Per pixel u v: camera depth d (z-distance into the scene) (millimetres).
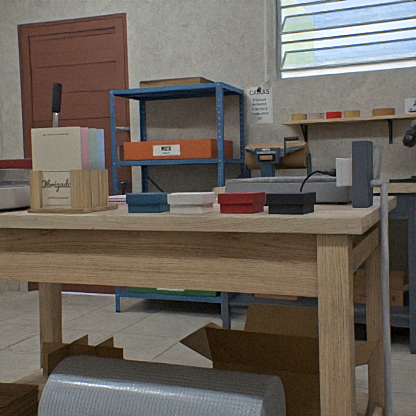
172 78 3957
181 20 4331
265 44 4073
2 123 4948
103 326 3739
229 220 1298
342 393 1236
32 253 1518
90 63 4637
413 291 3064
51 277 1500
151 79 4440
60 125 4765
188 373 1529
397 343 3267
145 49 4447
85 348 2231
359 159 1466
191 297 3890
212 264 1341
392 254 3869
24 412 1831
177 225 1344
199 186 4339
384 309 1502
